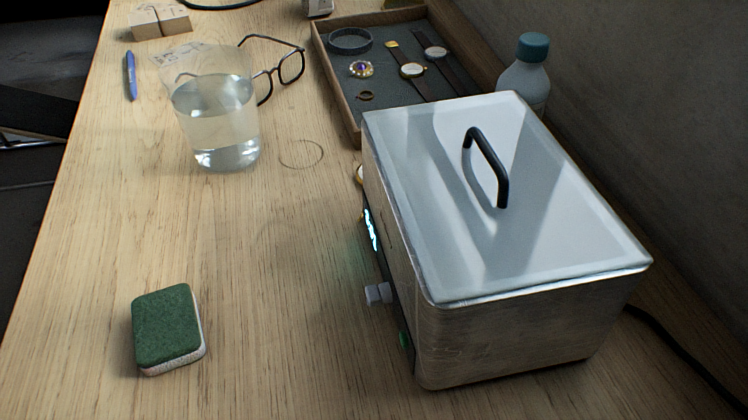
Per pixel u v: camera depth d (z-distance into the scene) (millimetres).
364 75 704
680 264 476
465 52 709
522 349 362
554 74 627
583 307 336
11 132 1703
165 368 408
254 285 471
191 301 435
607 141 548
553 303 324
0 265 1612
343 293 462
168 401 396
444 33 769
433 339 330
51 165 1952
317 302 456
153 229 526
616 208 528
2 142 2038
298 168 588
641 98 488
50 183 1859
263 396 396
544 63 645
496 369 377
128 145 627
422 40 773
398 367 410
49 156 1991
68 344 434
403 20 824
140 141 632
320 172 582
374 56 750
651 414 380
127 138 637
